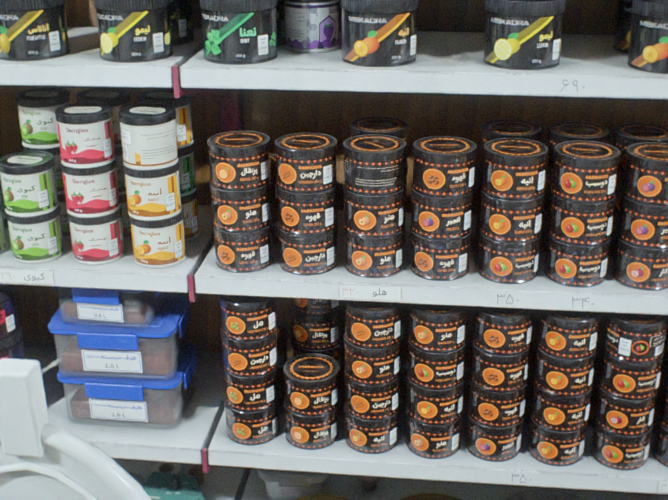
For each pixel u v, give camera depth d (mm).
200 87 1187
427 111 1465
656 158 1183
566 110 1438
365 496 1679
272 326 1363
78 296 1380
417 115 1470
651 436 1433
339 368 1396
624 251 1240
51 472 614
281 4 1282
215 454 1412
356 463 1387
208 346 1683
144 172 1259
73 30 1431
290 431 1413
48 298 1684
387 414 1377
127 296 1429
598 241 1228
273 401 1412
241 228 1275
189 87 1189
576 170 1190
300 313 1428
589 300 1239
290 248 1283
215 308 1650
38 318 1703
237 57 1182
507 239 1237
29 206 1301
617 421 1326
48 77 1205
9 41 1211
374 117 1370
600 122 1439
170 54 1236
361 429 1385
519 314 1292
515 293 1248
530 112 1446
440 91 1152
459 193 1226
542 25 1127
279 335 1493
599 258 1240
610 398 1320
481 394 1343
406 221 1478
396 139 1267
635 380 1294
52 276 1321
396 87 1157
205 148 1534
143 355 1423
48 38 1221
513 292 1248
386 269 1281
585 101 1429
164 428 1464
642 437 1333
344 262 1319
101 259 1328
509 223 1227
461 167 1213
